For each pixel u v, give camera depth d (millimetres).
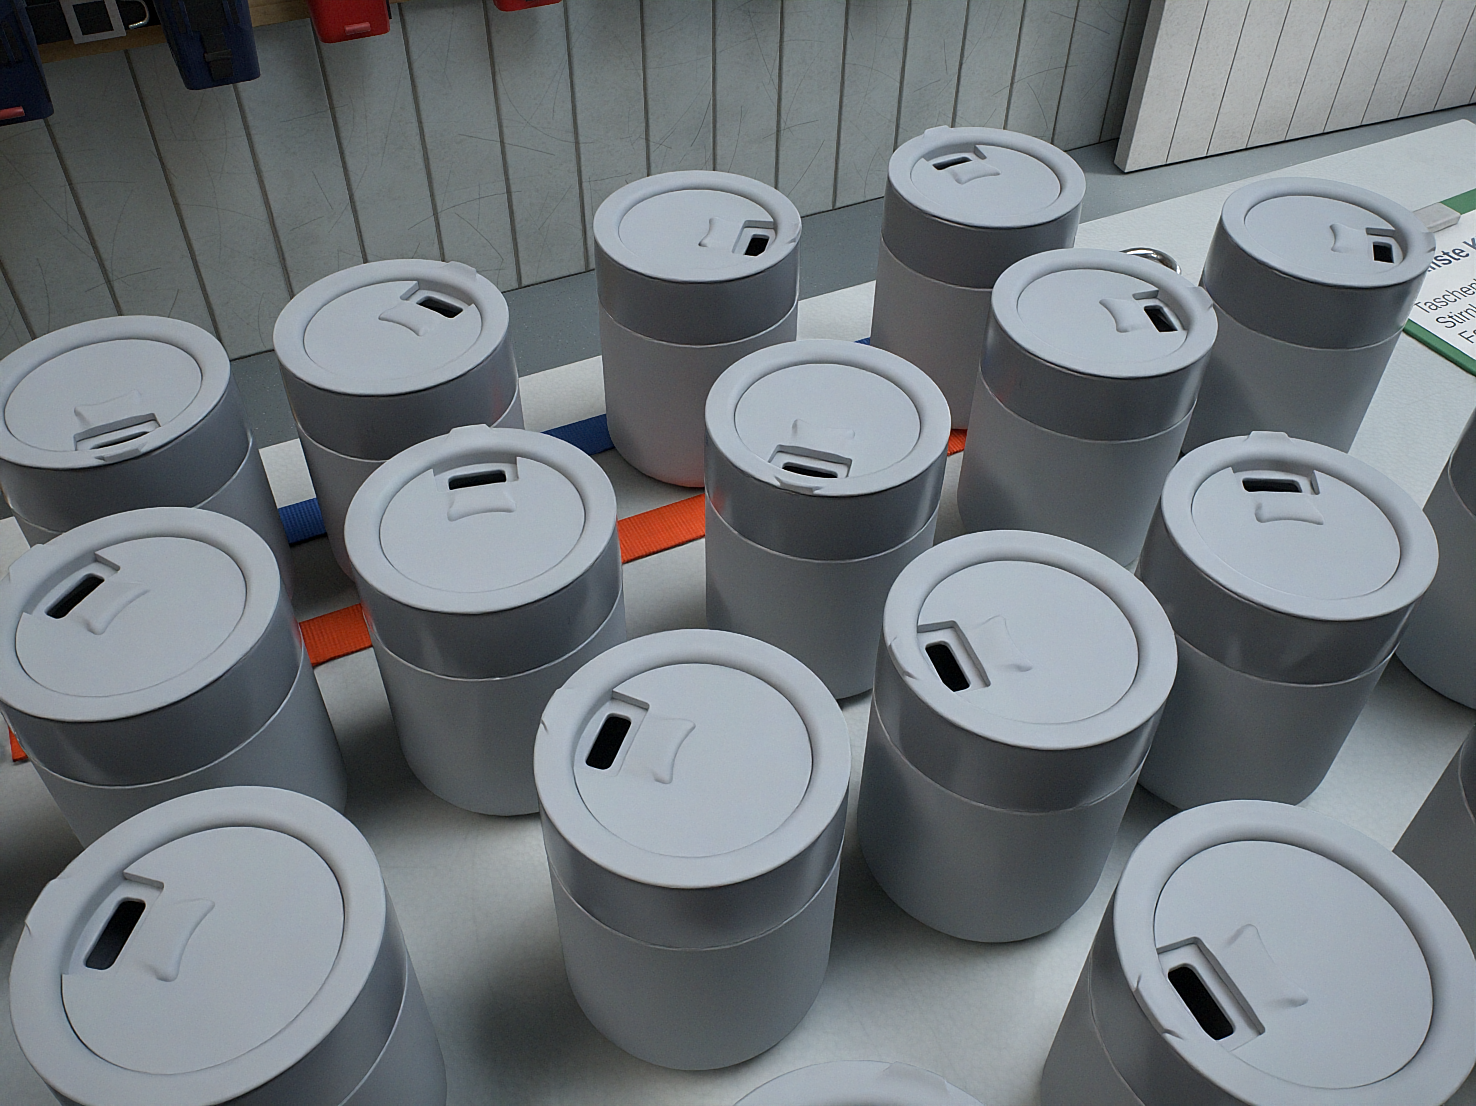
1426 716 537
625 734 417
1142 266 551
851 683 521
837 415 485
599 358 700
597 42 2037
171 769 397
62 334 500
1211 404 610
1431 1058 311
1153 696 387
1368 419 673
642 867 343
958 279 587
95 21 1589
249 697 402
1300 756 462
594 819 355
